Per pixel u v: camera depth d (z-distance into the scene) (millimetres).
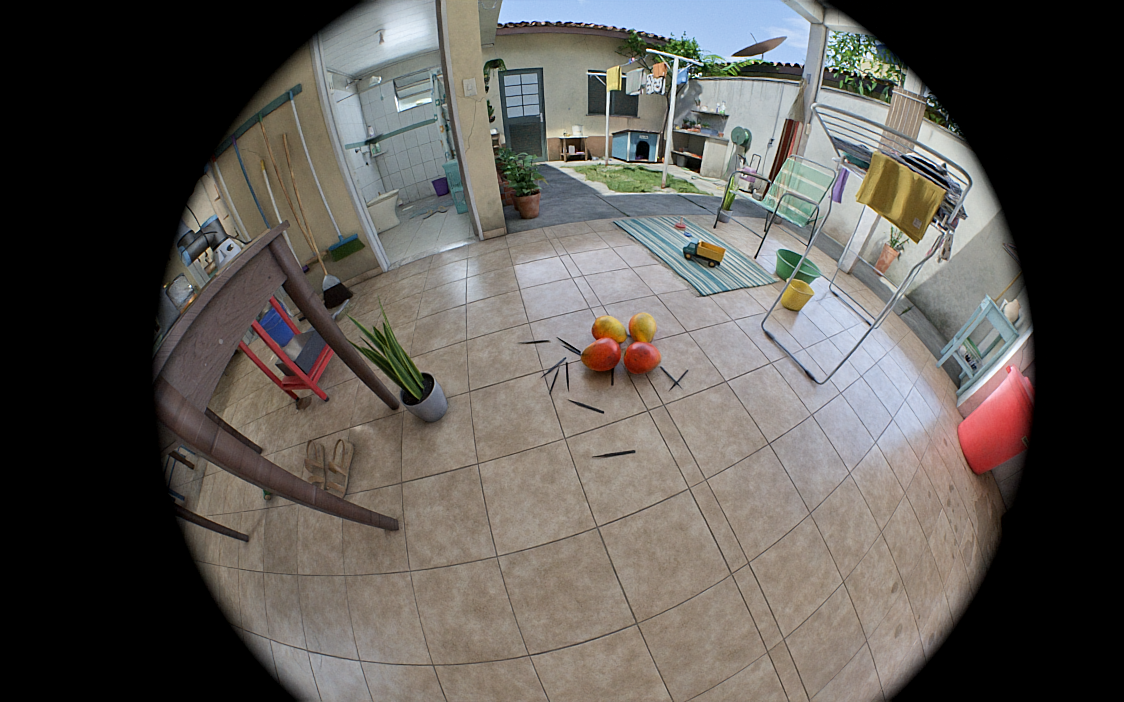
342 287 1307
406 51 1212
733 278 1451
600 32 2214
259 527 457
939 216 307
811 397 920
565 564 600
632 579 573
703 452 799
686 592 541
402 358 669
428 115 2267
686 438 832
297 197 796
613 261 1529
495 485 733
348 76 1080
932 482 574
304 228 1024
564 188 2774
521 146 4149
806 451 774
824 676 273
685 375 992
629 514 688
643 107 3999
